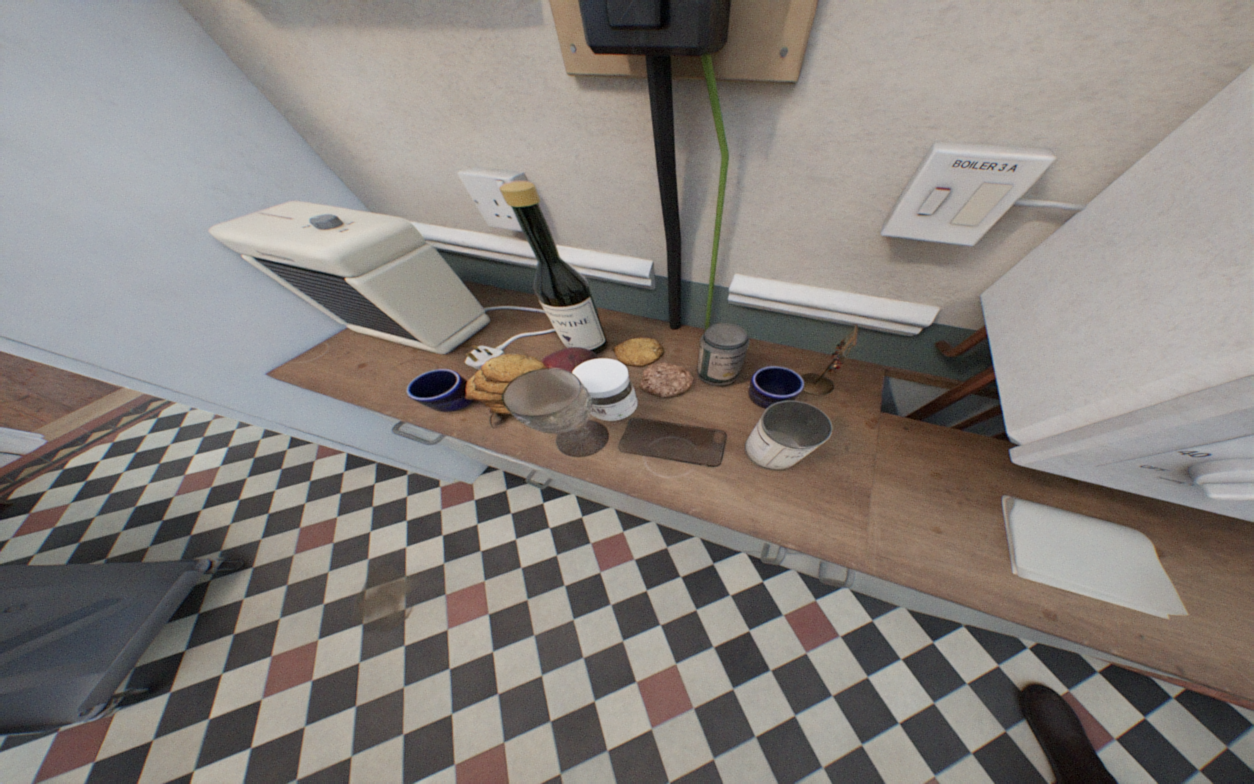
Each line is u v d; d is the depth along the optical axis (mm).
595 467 427
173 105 400
